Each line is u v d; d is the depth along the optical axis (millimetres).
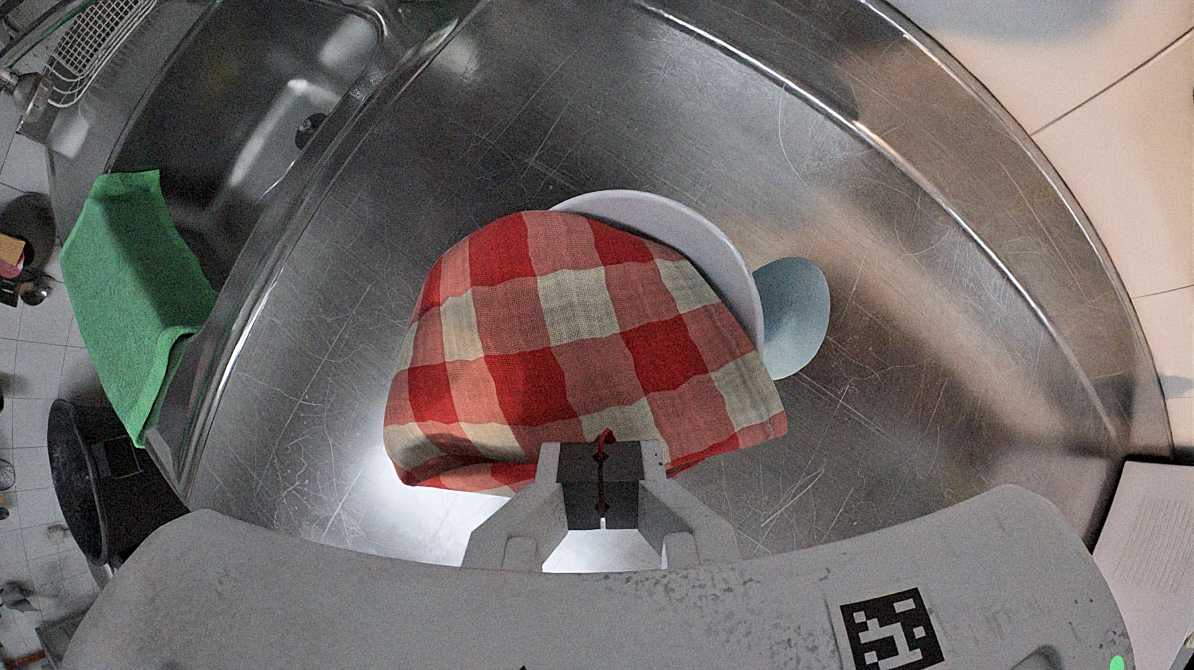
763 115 276
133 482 616
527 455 121
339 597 51
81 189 295
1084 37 80
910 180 269
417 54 286
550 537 90
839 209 267
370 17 305
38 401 452
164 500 722
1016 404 245
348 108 288
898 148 260
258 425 250
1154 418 148
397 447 138
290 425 251
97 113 313
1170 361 117
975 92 170
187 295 318
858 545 56
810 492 243
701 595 53
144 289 273
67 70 294
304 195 272
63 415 530
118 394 246
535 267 123
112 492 526
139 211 355
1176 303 95
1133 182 102
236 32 392
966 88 172
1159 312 119
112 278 267
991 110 169
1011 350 252
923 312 257
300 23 389
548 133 275
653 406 119
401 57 292
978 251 263
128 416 242
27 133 250
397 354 257
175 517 767
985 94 169
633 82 280
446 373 133
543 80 281
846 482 243
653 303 132
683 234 142
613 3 290
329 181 274
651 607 52
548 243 124
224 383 256
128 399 247
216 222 532
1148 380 147
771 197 268
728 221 266
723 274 139
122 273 266
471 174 272
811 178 270
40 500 417
